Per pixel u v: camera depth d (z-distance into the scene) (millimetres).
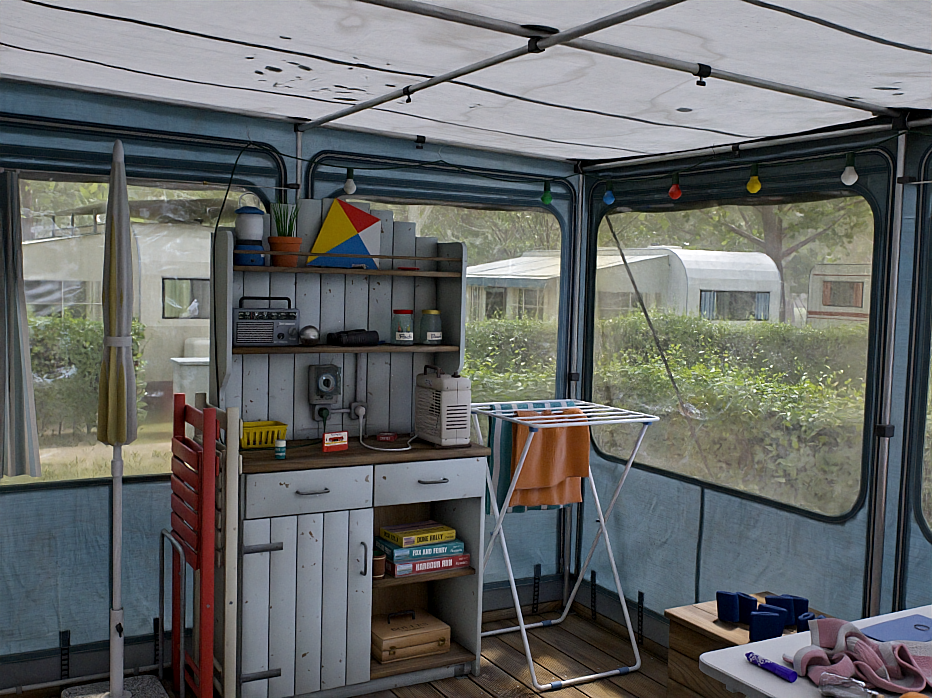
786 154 3173
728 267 18130
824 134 2992
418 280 3714
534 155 3967
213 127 3368
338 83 2720
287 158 3505
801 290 38734
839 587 3018
